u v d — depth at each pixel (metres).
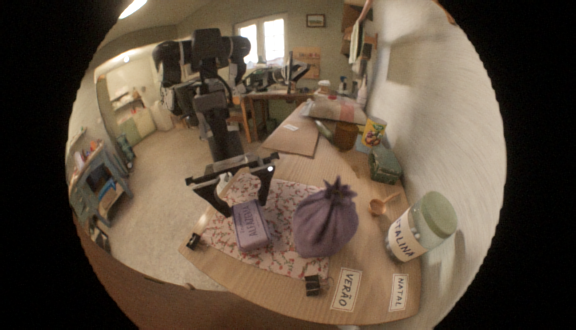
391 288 0.115
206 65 0.366
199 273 0.650
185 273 0.622
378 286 0.125
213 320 0.118
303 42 1.396
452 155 0.124
